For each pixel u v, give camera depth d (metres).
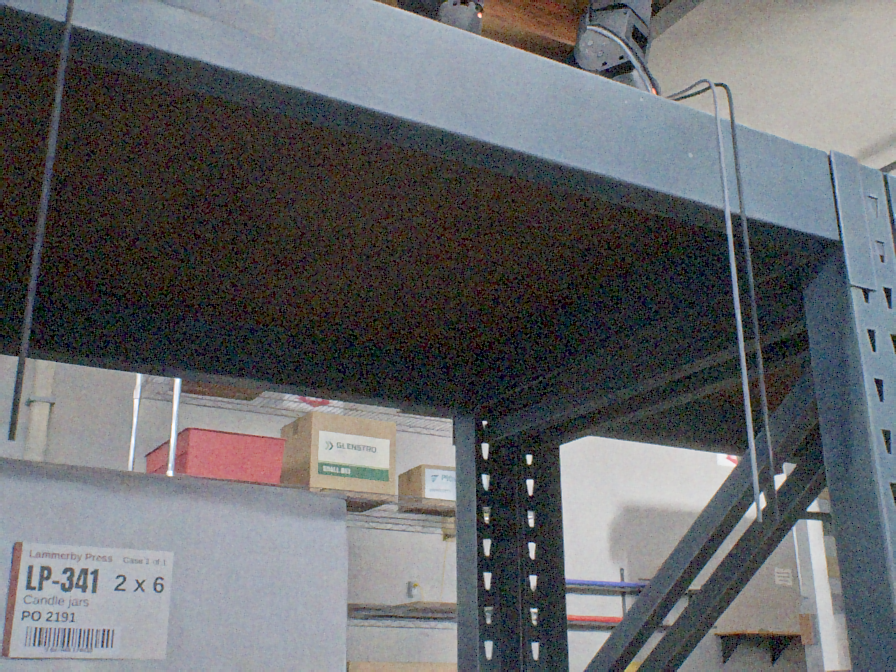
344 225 1.229
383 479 4.133
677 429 1.888
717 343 1.250
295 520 0.961
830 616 6.789
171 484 0.909
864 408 1.023
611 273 1.372
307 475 3.996
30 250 1.289
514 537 1.640
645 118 0.985
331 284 1.400
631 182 0.951
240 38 0.790
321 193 1.153
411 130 0.858
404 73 0.858
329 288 1.413
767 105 8.020
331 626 0.948
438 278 1.383
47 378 6.690
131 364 1.435
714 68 7.549
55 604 0.832
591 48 1.163
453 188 1.144
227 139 1.042
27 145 1.050
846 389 1.045
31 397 6.599
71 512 0.860
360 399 1.604
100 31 0.735
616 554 8.654
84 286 1.400
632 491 8.932
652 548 8.857
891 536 0.981
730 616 9.054
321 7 0.836
